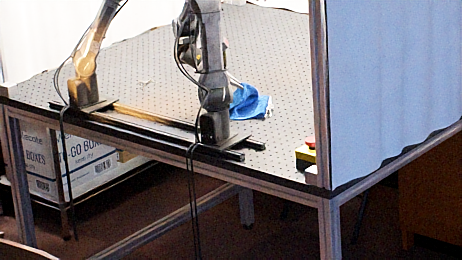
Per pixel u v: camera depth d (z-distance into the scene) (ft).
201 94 11.224
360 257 15.832
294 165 11.044
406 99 11.185
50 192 16.550
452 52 11.551
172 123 11.961
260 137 11.646
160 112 12.307
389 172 11.311
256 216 16.986
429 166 15.258
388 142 11.076
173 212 15.526
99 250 16.238
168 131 11.856
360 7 10.299
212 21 10.996
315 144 10.480
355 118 10.580
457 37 11.554
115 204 17.474
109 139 12.162
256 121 12.006
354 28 10.316
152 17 14.763
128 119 12.169
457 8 11.462
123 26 14.400
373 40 10.489
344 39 10.266
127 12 14.372
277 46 13.996
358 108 10.566
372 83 10.599
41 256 10.318
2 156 17.226
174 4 15.040
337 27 10.143
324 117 10.322
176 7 15.083
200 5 10.953
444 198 15.282
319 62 10.161
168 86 12.962
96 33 12.111
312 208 17.150
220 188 16.115
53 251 16.253
